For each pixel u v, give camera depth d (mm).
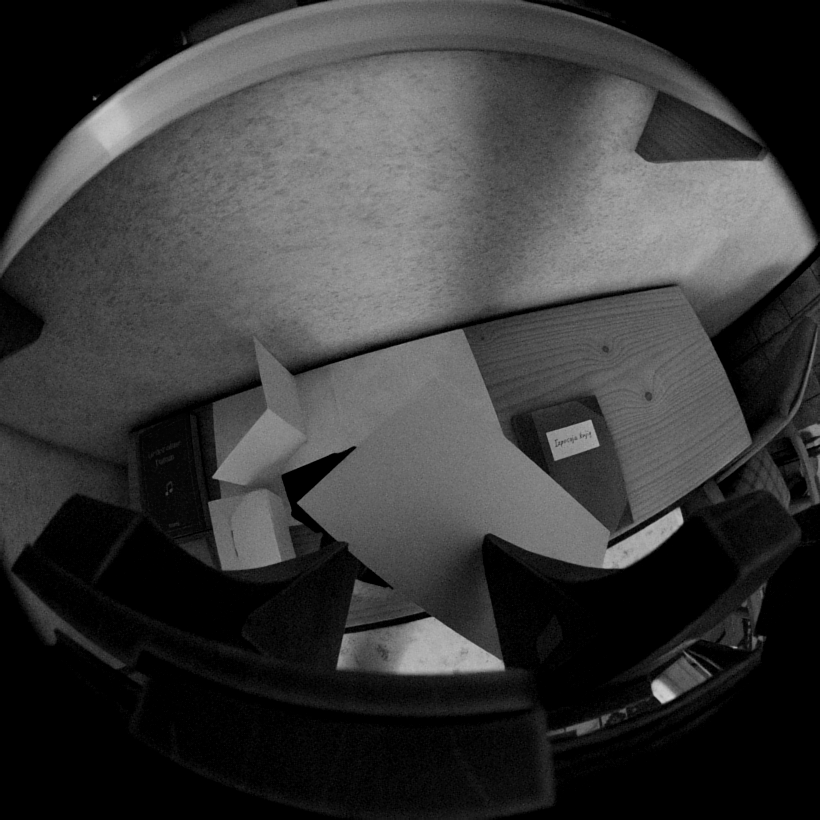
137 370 374
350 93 166
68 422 394
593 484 424
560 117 206
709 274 560
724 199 303
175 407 509
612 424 467
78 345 271
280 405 404
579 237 390
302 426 474
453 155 244
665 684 198
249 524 374
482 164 259
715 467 425
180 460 449
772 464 640
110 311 260
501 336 526
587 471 431
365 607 399
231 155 182
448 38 51
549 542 148
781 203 277
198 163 174
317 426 488
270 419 368
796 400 325
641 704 790
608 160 258
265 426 367
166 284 273
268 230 270
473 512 142
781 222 339
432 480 145
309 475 463
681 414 463
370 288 403
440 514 136
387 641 422
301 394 507
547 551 144
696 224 373
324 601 83
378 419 488
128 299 261
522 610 77
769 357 862
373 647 419
